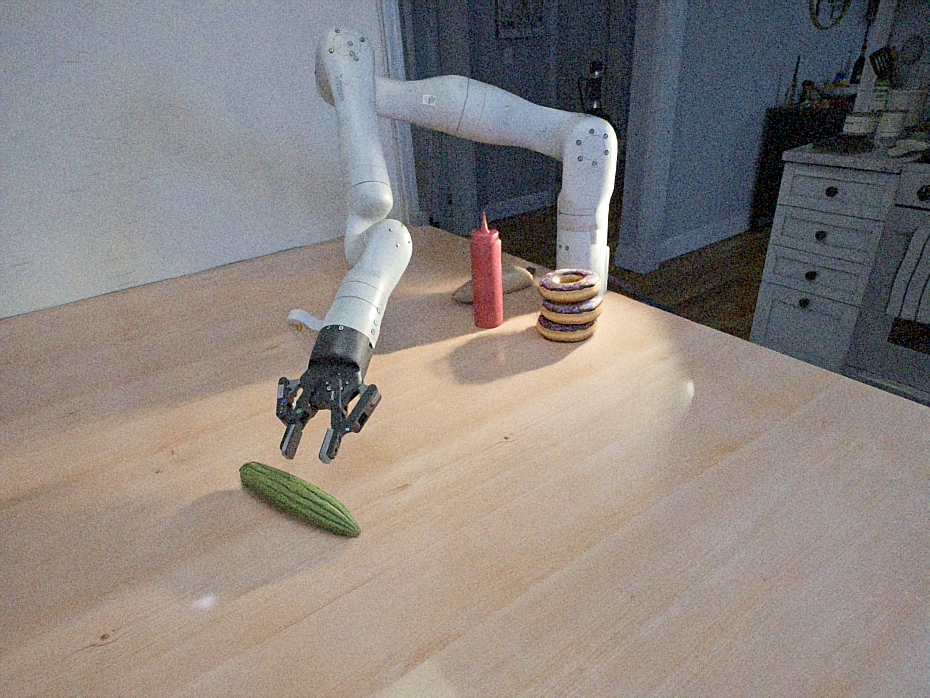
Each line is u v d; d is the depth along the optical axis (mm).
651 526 595
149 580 577
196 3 1222
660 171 3274
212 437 790
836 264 2040
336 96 851
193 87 1277
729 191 3871
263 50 1326
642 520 603
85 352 1056
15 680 491
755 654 468
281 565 583
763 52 3526
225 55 1287
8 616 550
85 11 1124
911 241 1724
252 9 1284
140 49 1196
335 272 1349
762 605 506
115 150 1236
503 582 546
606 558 563
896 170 1779
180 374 957
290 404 723
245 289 1290
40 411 882
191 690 473
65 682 487
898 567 531
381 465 712
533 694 451
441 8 3804
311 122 1446
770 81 3675
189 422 827
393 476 692
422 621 515
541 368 894
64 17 1112
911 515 585
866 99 2297
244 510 658
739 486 638
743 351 898
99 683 484
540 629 500
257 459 740
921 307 1758
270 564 585
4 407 900
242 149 1379
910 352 1890
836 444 689
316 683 471
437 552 584
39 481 730
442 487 669
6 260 1198
